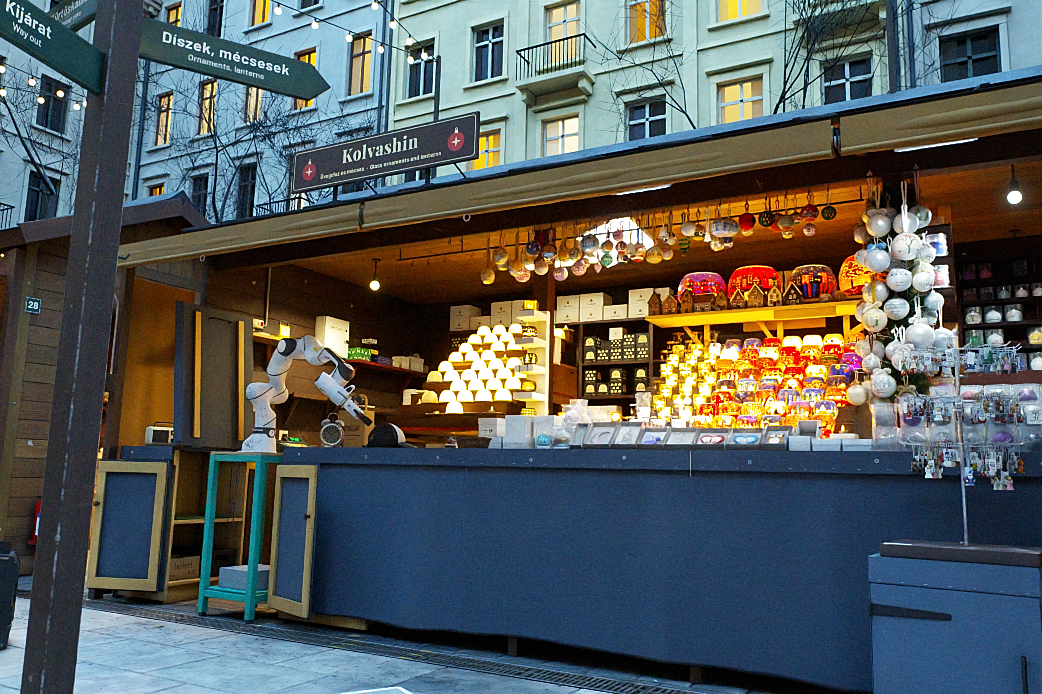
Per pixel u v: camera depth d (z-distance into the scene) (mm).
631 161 3267
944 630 2401
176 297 5515
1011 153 3422
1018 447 2567
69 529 1879
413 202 3779
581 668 3385
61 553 1860
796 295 4585
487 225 4657
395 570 3900
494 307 7091
